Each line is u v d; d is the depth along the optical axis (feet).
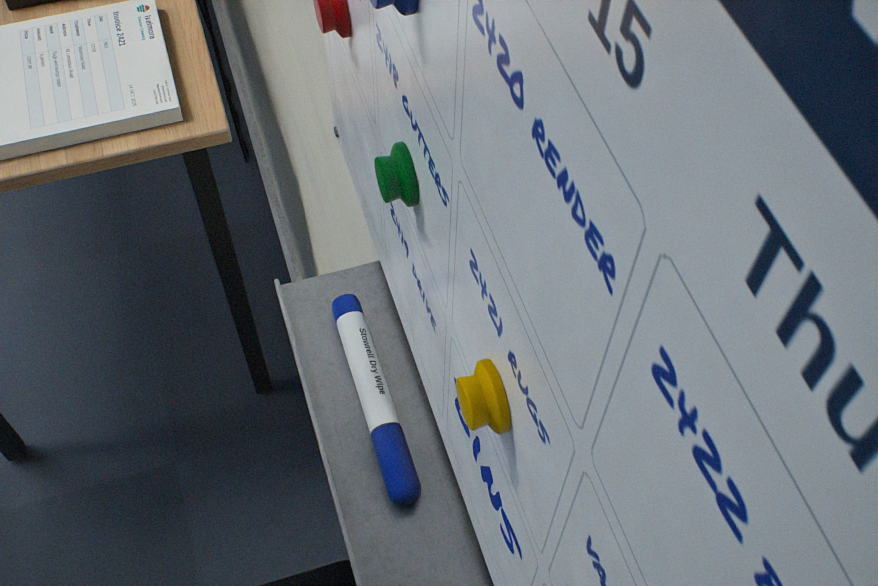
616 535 0.887
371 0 1.140
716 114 0.520
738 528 0.626
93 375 5.915
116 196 6.703
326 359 1.917
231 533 5.365
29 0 4.136
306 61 2.613
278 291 1.975
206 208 4.323
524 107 0.835
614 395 0.795
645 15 0.572
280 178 5.417
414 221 1.499
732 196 0.526
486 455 1.407
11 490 5.498
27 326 6.109
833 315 0.461
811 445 0.511
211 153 6.929
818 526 0.525
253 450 5.644
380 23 1.365
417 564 1.688
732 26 0.483
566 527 1.059
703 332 0.603
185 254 6.429
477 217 1.098
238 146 6.967
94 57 3.885
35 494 5.486
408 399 1.868
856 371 0.454
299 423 5.742
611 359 0.781
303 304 1.989
